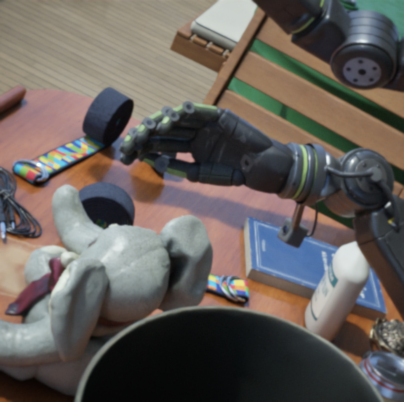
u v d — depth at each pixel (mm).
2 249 1269
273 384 808
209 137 1117
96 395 713
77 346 985
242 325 789
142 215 1465
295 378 802
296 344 797
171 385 791
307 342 794
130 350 727
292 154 1109
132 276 1007
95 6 4272
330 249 1555
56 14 4040
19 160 1437
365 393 766
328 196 1121
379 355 1156
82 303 975
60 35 3880
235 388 811
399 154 2083
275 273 1434
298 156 1109
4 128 1523
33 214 1361
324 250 1545
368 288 1498
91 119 1551
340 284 1327
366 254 1160
